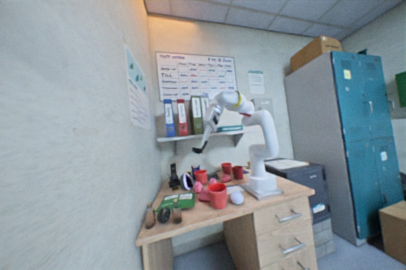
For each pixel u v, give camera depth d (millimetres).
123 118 421
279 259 551
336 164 949
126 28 533
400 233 748
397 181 1013
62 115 204
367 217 893
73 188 211
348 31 1466
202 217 471
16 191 140
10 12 151
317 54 1031
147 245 428
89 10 300
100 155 287
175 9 1019
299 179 809
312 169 841
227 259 890
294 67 1231
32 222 152
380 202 941
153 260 475
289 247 568
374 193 930
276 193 573
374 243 893
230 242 900
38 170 163
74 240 203
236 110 591
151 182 676
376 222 914
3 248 127
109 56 371
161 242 622
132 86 533
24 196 147
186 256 947
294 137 1282
